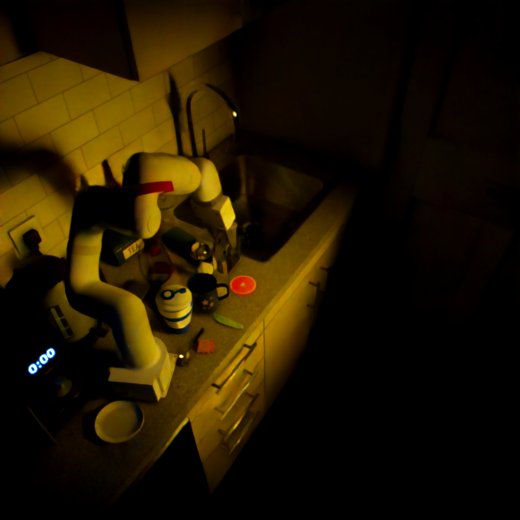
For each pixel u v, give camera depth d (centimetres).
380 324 242.6
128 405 112.9
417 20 142.0
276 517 186.6
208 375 120.2
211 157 183.3
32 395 94.8
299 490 193.9
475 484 199.5
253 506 188.8
